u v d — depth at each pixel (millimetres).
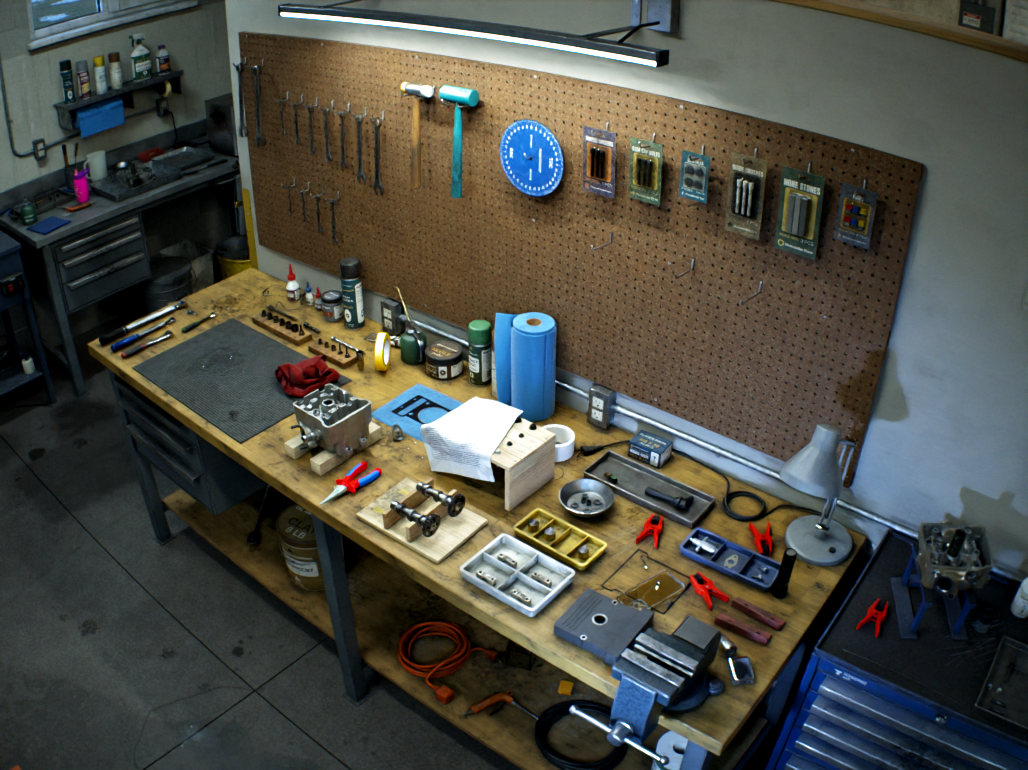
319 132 2728
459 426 2209
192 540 3317
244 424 2443
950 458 1822
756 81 1772
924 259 1688
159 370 2685
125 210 3992
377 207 2697
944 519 1889
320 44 2555
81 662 2736
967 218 1586
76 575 3104
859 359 1865
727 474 2277
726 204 1929
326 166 2775
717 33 1778
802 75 1696
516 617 1854
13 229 3823
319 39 2567
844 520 2086
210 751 2477
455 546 2028
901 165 1617
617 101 1996
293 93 2732
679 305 2132
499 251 2446
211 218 5208
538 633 1815
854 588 1827
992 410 1708
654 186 1995
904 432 1880
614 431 2432
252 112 2917
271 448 2357
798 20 1645
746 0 1699
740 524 2099
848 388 1913
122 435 3900
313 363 2634
